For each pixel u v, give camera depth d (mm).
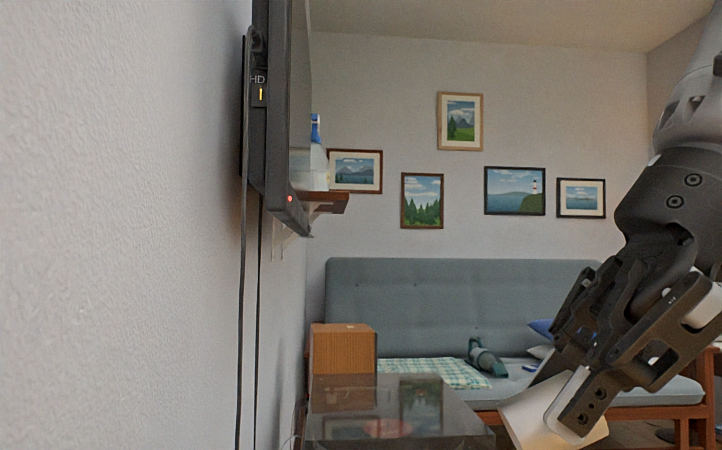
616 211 277
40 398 196
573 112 3053
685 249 232
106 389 256
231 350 595
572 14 2647
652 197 251
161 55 331
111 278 260
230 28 559
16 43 178
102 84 246
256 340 562
